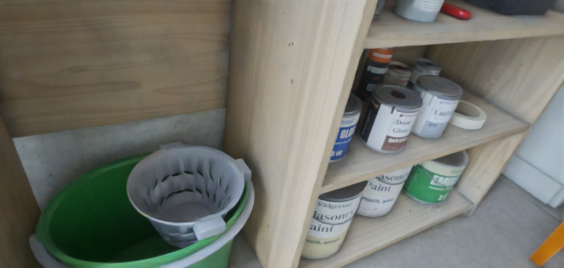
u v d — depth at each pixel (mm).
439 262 940
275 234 734
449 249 983
